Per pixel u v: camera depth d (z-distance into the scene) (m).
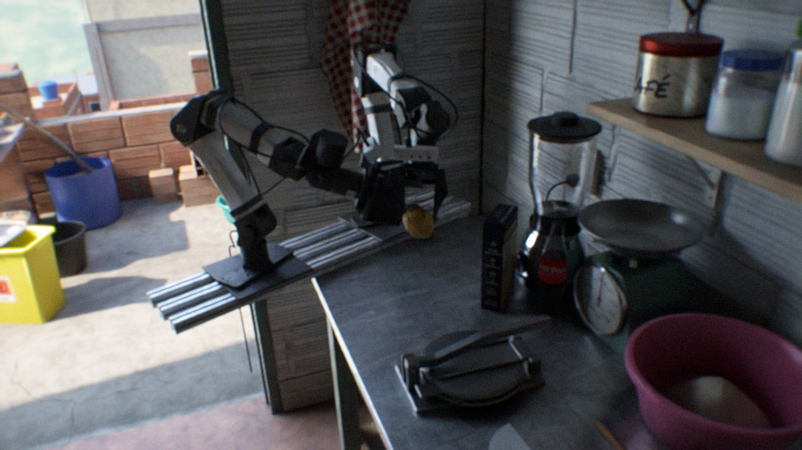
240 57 1.714
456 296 1.380
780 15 0.956
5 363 2.602
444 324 1.285
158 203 4.104
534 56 1.668
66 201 3.671
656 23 1.217
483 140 2.068
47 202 4.021
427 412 1.050
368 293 1.406
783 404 0.990
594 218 1.212
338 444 2.126
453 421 1.031
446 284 1.428
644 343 1.055
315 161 1.233
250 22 1.686
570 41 1.499
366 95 1.548
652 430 0.974
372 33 1.712
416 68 1.895
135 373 2.513
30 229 2.868
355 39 1.704
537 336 1.234
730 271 1.149
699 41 0.977
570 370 1.136
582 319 1.259
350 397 1.744
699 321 1.078
